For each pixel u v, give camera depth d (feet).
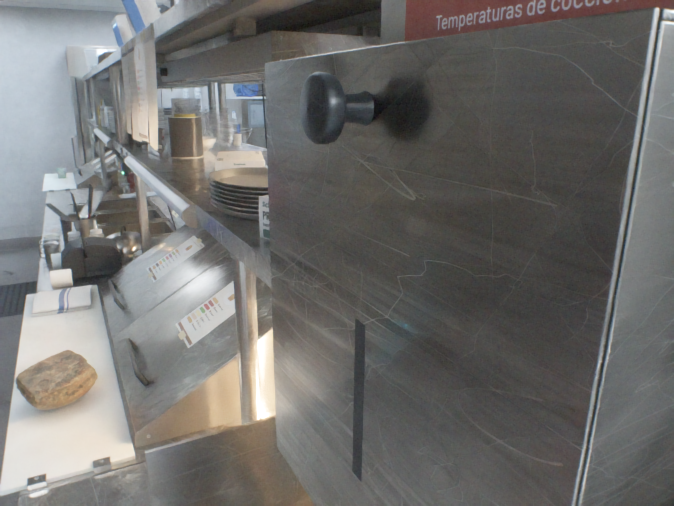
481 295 0.687
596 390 0.551
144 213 7.304
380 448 0.993
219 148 7.656
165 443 3.892
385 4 1.351
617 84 0.481
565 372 0.579
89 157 17.641
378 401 0.976
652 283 0.547
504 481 0.691
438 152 0.728
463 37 0.654
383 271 0.901
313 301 1.191
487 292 0.676
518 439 0.658
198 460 2.829
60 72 18.504
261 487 3.075
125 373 4.630
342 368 1.099
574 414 0.574
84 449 3.743
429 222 0.767
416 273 0.813
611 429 0.587
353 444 1.095
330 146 1.018
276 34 3.360
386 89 0.821
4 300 14.397
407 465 0.911
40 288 7.000
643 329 0.563
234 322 4.462
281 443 1.545
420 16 1.221
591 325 0.541
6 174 18.550
